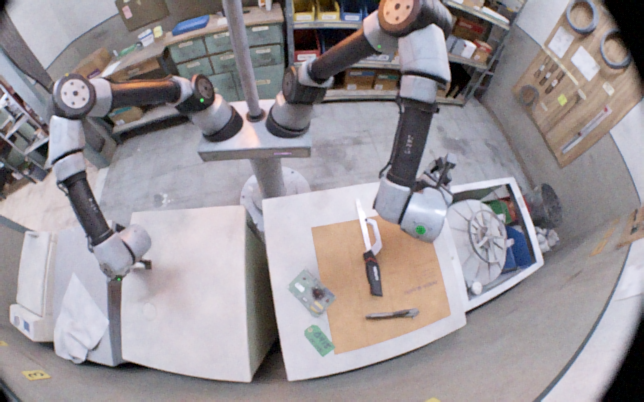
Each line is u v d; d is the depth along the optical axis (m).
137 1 0.963
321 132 1.893
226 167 1.735
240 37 0.527
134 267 0.584
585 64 0.609
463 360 0.417
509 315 0.547
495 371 0.286
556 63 0.947
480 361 0.365
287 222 0.658
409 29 0.254
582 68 0.662
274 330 1.031
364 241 0.630
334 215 0.668
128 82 0.409
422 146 0.335
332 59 0.475
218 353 0.495
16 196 1.595
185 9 1.214
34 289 0.453
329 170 1.728
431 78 0.268
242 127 0.844
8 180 1.449
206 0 1.201
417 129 0.321
